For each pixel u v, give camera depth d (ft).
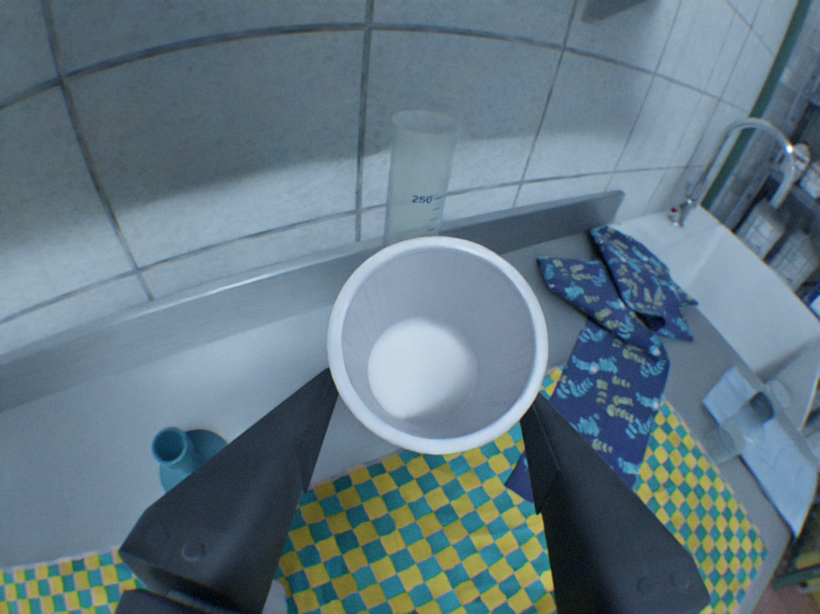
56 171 0.668
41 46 0.446
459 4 0.891
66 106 0.583
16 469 0.809
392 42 0.912
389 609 0.817
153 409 1.113
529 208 1.746
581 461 0.296
